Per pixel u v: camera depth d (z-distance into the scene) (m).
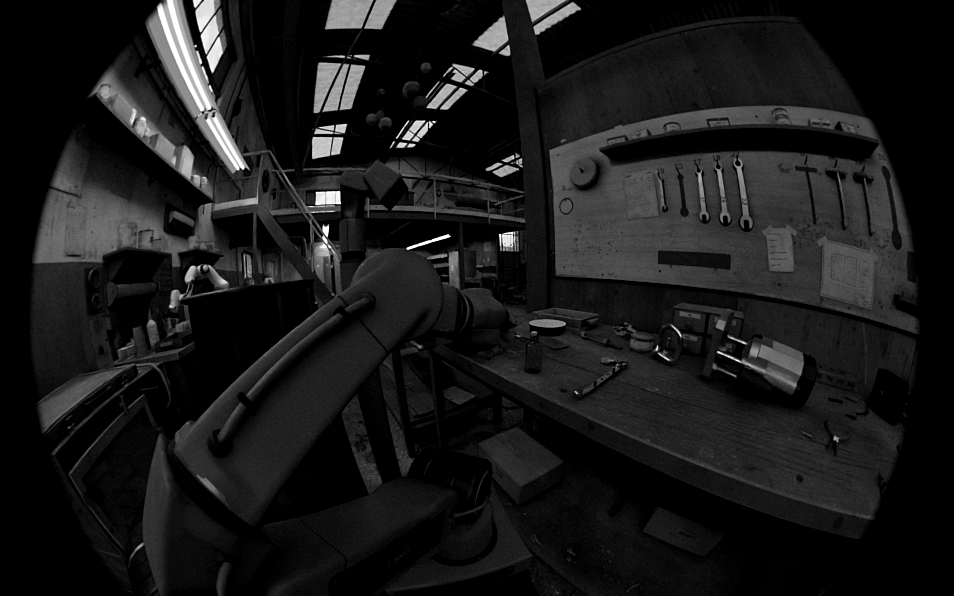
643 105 0.670
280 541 0.100
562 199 1.167
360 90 4.233
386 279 0.189
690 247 0.699
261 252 5.048
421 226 5.661
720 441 0.245
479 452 1.111
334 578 0.098
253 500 0.067
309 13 1.231
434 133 8.263
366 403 0.436
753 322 0.530
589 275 1.127
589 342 0.822
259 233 3.657
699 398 0.378
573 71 0.864
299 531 0.122
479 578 0.310
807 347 0.328
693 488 0.245
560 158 1.109
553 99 1.038
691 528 0.436
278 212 3.240
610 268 1.025
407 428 1.345
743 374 0.302
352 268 0.385
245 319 0.157
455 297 0.267
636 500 0.748
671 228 0.749
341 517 0.167
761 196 0.401
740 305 0.572
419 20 2.348
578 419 0.414
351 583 0.110
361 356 0.150
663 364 0.575
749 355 0.340
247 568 0.050
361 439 1.547
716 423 0.289
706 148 0.520
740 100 0.308
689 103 0.499
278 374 0.100
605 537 0.619
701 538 0.394
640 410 0.387
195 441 0.057
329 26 1.784
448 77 3.692
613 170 0.893
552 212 1.264
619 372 0.561
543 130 1.165
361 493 0.376
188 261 1.476
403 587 0.269
